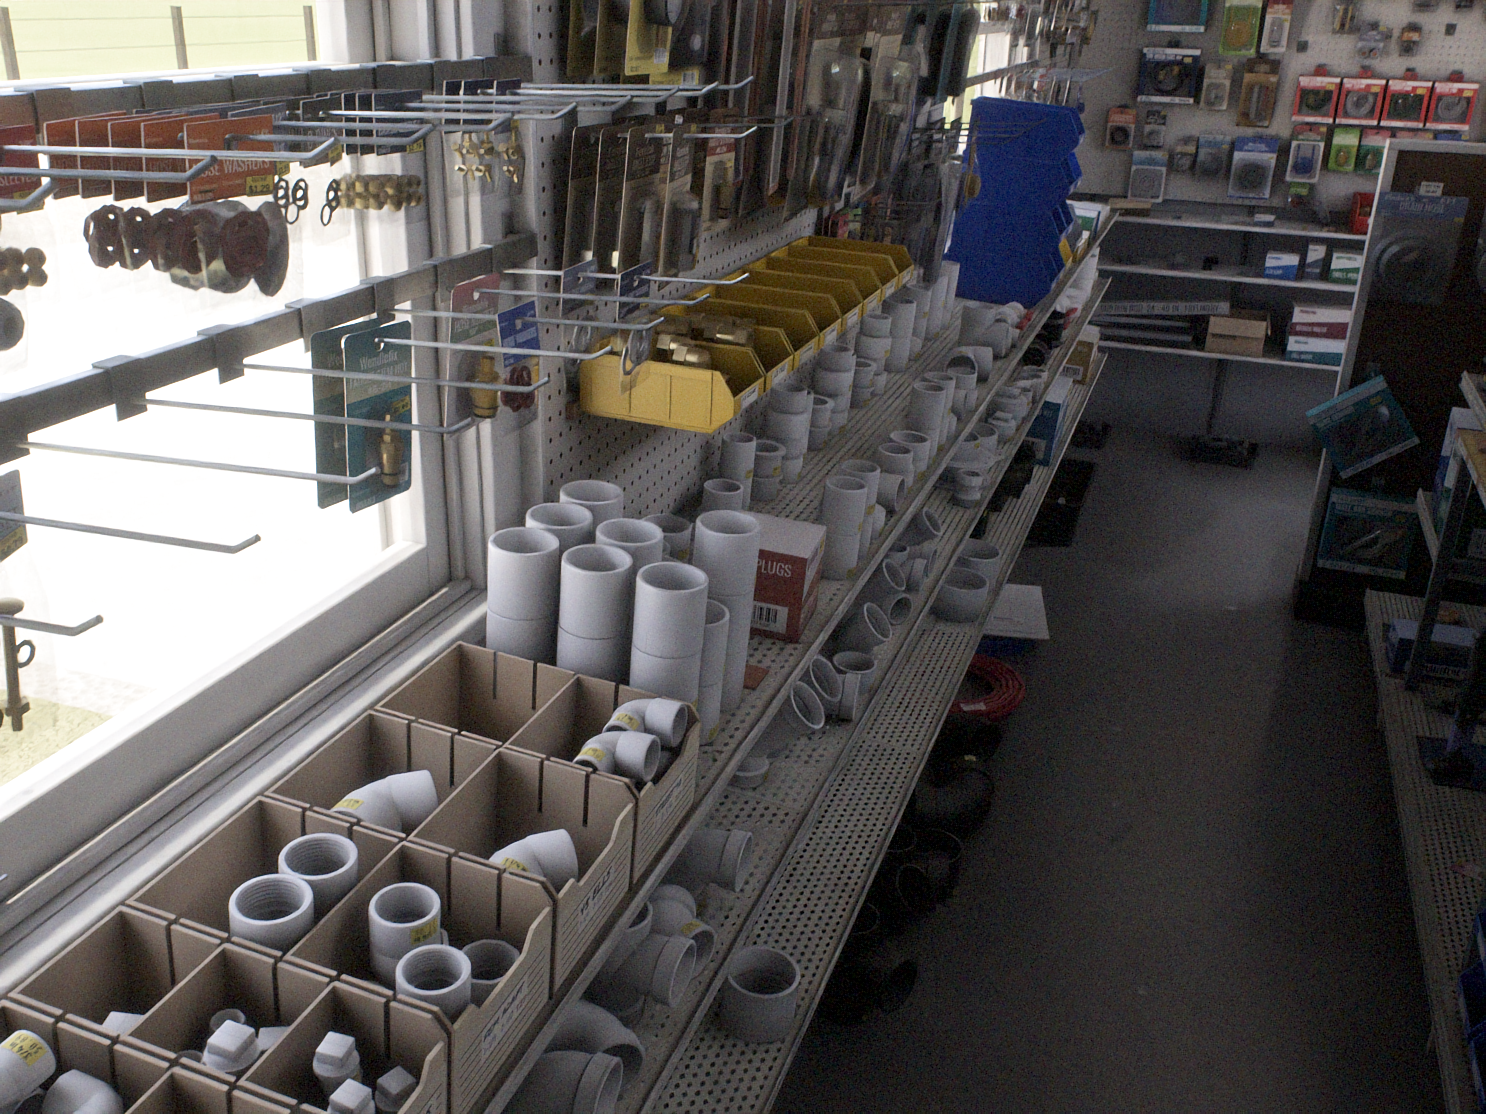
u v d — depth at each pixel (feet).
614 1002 4.587
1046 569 14.296
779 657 5.464
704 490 6.419
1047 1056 7.739
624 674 4.628
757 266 6.877
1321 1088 7.568
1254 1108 7.418
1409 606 12.468
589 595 4.382
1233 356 17.218
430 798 3.774
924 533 8.141
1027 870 9.376
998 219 11.406
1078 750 10.886
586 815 3.993
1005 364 9.894
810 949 6.547
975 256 11.581
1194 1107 7.413
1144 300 17.728
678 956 4.471
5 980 3.054
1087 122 17.610
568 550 4.490
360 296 3.775
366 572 4.614
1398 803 9.568
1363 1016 8.116
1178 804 10.196
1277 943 8.723
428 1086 2.963
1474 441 9.913
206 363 3.235
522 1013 3.414
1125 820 9.978
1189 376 18.463
